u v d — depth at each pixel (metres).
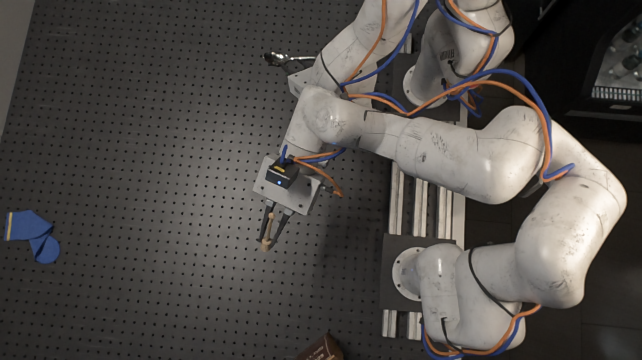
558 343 1.930
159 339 1.096
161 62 1.247
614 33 1.467
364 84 0.899
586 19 1.595
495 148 0.528
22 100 1.231
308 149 0.770
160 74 1.240
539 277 0.514
